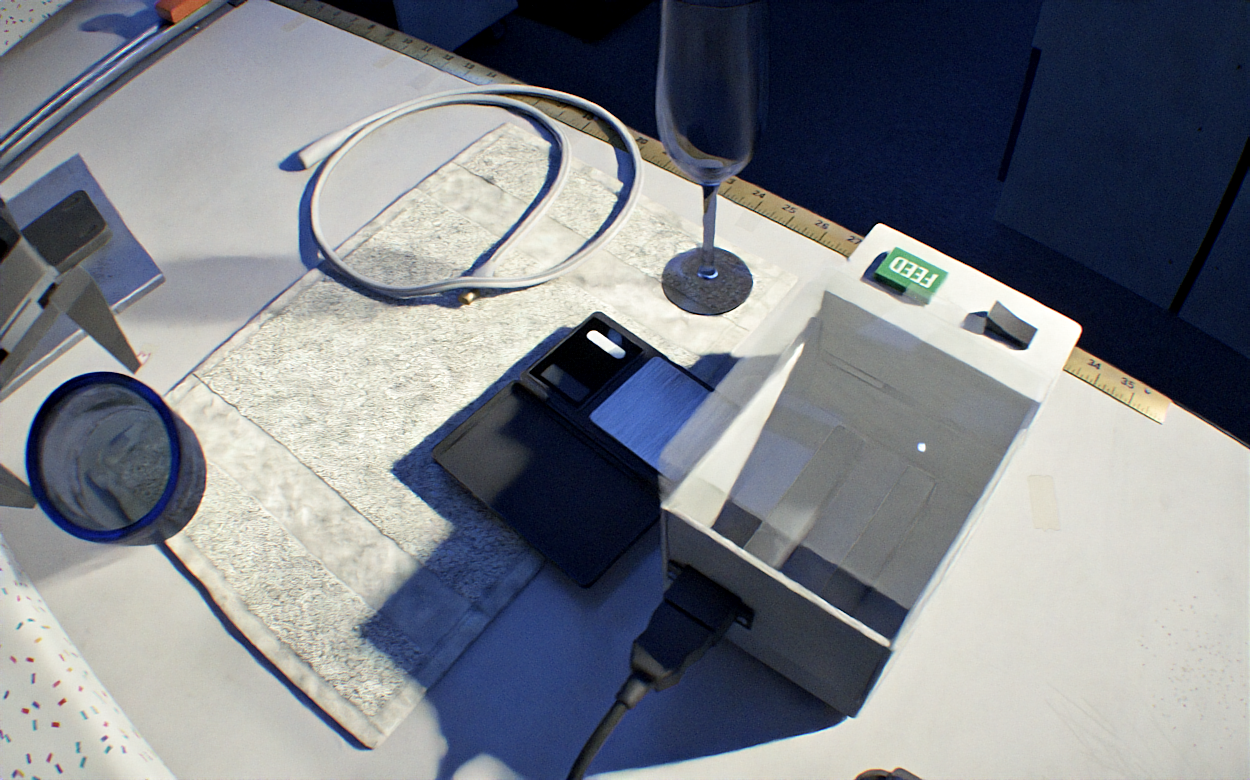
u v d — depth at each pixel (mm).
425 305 613
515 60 2314
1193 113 1443
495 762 443
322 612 488
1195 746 417
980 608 478
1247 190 1457
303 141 729
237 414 567
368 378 579
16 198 707
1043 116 1673
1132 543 493
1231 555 481
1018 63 2260
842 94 2184
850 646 387
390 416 562
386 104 751
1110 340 1721
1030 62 1623
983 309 442
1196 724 425
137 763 383
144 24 876
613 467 524
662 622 419
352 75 780
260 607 490
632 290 612
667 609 423
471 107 741
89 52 857
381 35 813
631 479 520
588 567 489
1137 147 1574
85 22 901
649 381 547
